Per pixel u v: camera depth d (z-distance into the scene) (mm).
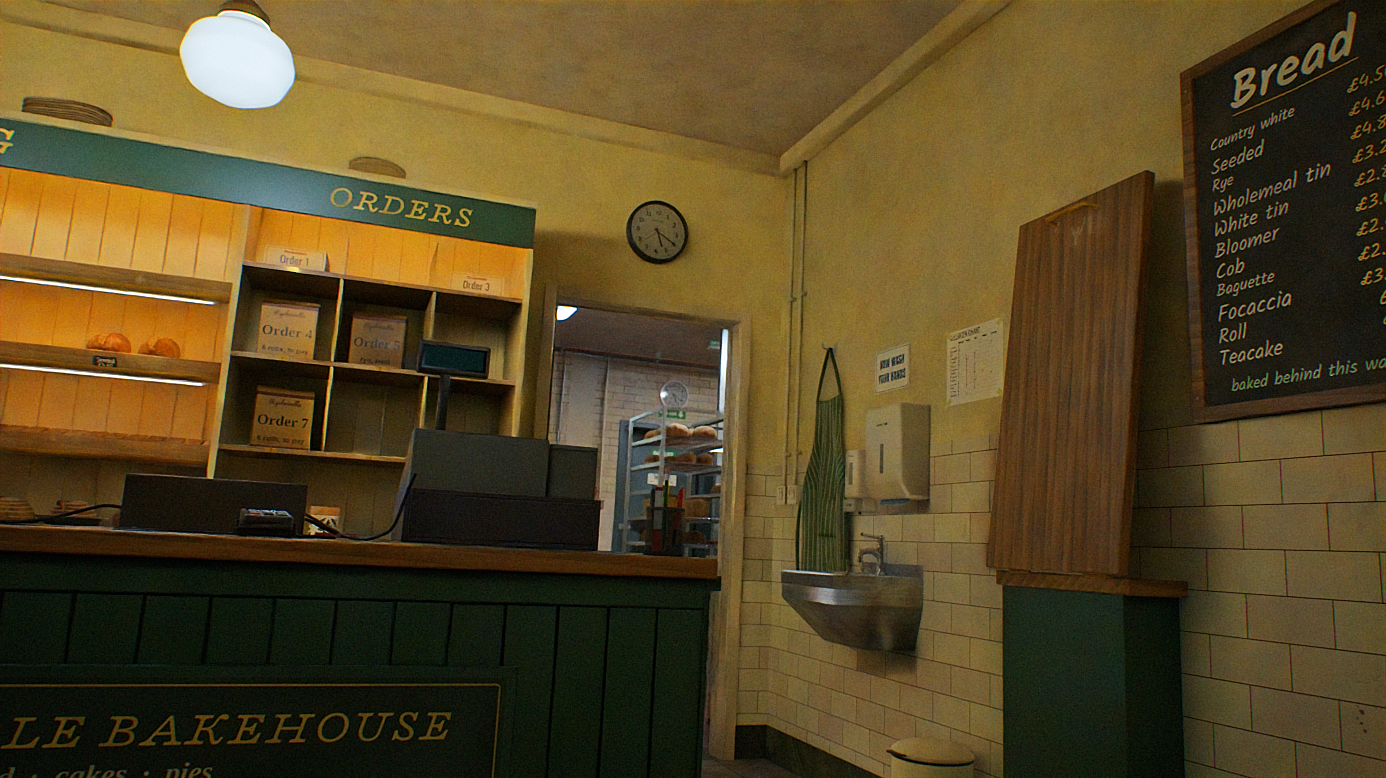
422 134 4125
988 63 3241
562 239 4286
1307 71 2096
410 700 1630
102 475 3501
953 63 3442
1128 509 2225
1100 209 2524
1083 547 2306
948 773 2761
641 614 1804
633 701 1776
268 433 3478
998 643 2882
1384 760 1808
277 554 1568
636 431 9379
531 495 1983
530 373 4149
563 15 3527
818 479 4061
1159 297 2437
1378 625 1844
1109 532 2239
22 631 1455
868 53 3685
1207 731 2173
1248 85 2236
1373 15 1968
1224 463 2205
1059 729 2369
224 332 3715
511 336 3965
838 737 3707
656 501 1904
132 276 3291
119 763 1468
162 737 1493
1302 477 2022
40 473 3433
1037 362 2624
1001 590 2894
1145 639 2228
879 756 3424
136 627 1509
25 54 3622
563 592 1751
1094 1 2779
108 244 3613
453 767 1640
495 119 4231
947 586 3151
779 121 4306
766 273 4635
